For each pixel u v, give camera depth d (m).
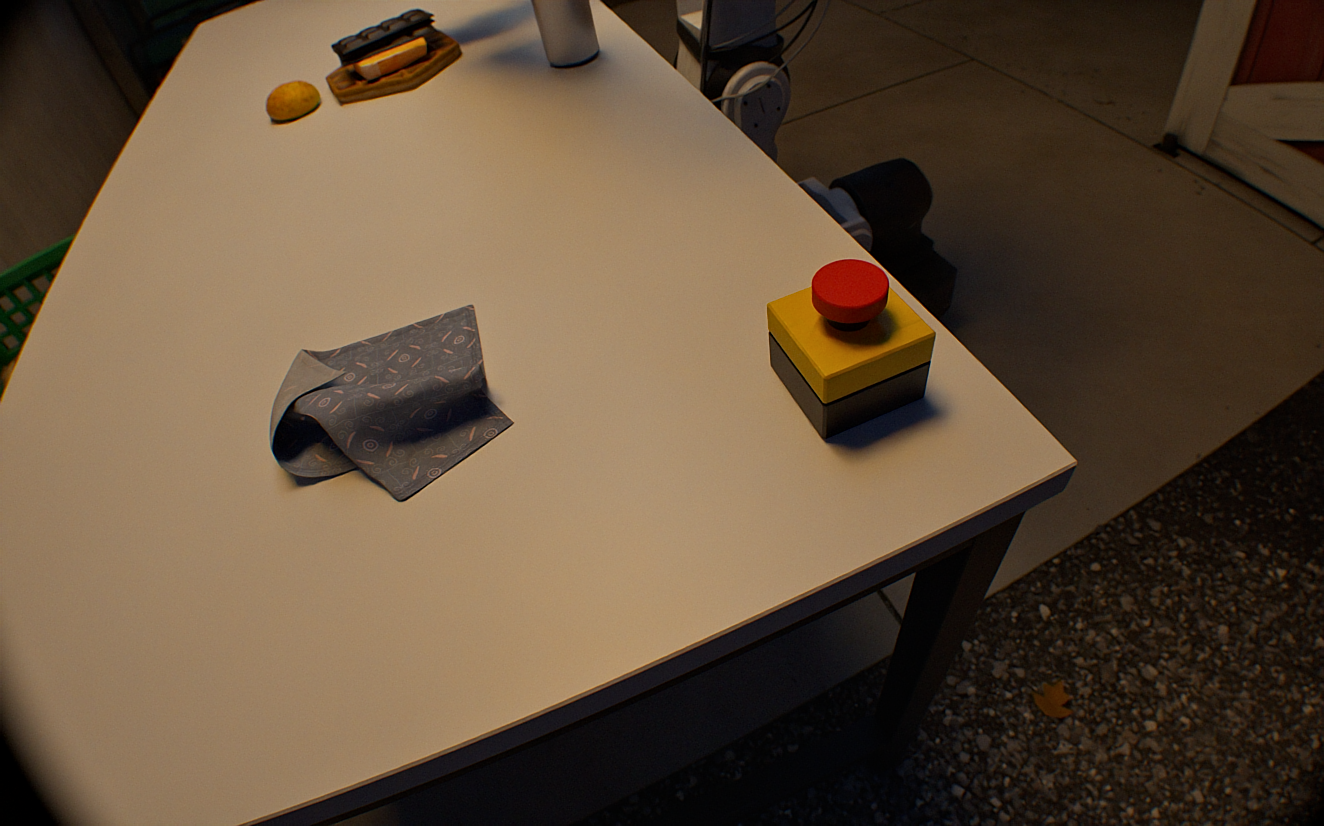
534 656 0.319
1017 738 0.917
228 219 0.670
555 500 0.378
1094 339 1.385
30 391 0.526
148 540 0.396
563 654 0.317
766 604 0.321
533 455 0.402
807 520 0.348
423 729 0.301
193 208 0.705
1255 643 0.936
